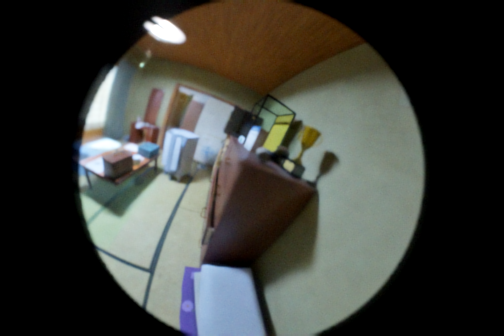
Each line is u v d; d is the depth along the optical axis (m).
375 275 0.120
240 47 0.895
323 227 0.409
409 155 0.132
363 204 0.278
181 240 0.880
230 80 2.090
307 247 0.435
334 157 0.469
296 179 0.478
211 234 0.499
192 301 0.310
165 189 1.370
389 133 0.209
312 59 0.690
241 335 0.154
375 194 0.243
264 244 0.627
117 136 1.386
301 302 0.277
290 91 1.144
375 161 0.265
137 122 1.608
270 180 0.402
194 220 1.216
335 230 0.349
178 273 0.569
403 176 0.150
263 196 0.428
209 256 0.570
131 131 1.583
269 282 0.515
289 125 0.816
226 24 0.514
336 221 0.362
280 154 0.645
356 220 0.283
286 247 0.553
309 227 0.479
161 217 0.960
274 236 0.605
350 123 0.399
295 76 1.122
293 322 0.218
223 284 0.394
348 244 0.271
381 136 0.244
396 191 0.168
